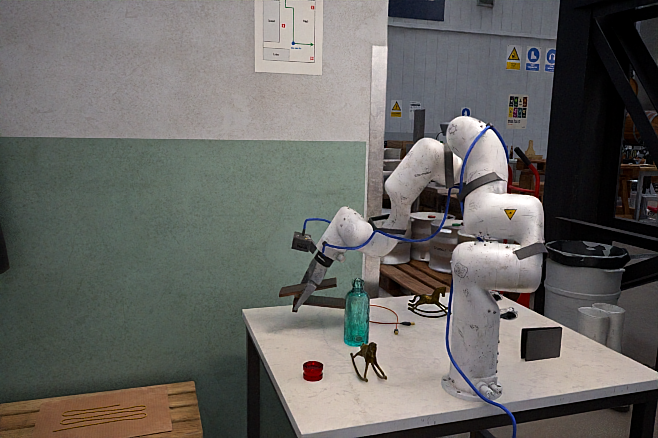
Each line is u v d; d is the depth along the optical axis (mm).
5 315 1527
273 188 1703
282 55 1643
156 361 1679
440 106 9157
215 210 1659
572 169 3322
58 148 1499
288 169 1707
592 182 3511
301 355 1301
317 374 1169
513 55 9420
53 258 1541
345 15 1683
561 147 3406
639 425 1249
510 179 3460
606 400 1192
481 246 1083
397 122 8966
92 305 1594
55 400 1572
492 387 1093
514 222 1083
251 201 1688
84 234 1555
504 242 3531
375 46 1727
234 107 1626
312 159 1726
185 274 1662
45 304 1554
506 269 1050
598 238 3556
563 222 3410
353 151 1764
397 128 8983
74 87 1486
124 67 1516
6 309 1525
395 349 1348
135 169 1569
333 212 1777
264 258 1731
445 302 1726
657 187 12167
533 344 1292
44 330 1565
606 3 3050
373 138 1776
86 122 1509
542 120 9828
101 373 1634
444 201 5094
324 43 1677
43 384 1588
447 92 9155
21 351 1555
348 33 1695
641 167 6443
